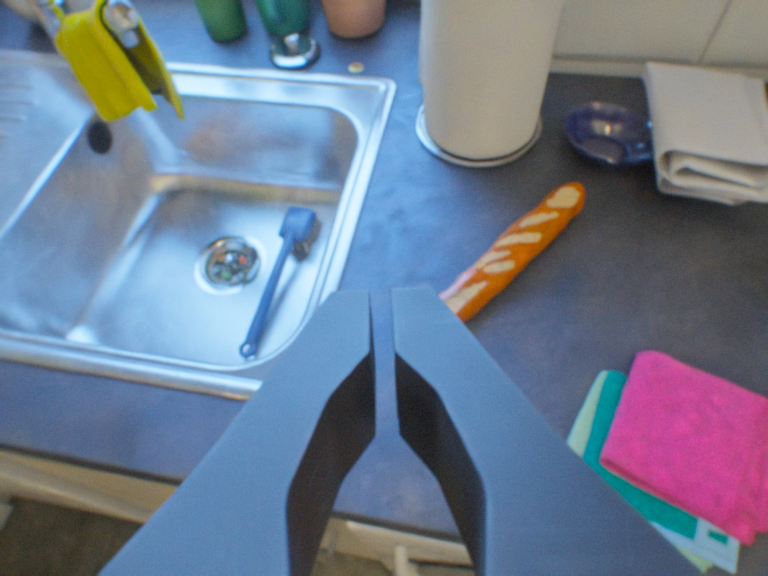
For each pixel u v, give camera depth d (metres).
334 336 0.101
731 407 0.428
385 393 0.480
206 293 0.754
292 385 0.091
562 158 0.625
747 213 0.564
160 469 0.456
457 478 0.087
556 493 0.072
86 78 0.695
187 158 0.846
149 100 0.644
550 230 0.542
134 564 0.066
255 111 0.740
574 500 0.071
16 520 1.319
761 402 0.430
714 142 0.492
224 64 0.771
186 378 0.497
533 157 0.629
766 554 0.393
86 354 0.522
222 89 0.744
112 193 0.785
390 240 0.575
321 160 0.793
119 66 0.619
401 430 0.110
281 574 0.064
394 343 0.103
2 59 0.813
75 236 0.726
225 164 0.839
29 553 1.276
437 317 0.104
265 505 0.072
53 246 0.692
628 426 0.420
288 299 0.738
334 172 0.805
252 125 0.763
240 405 0.483
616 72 0.696
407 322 0.103
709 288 0.518
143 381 0.499
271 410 0.086
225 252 0.802
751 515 0.392
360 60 0.756
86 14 0.617
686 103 0.548
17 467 0.785
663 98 0.553
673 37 0.647
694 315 0.503
